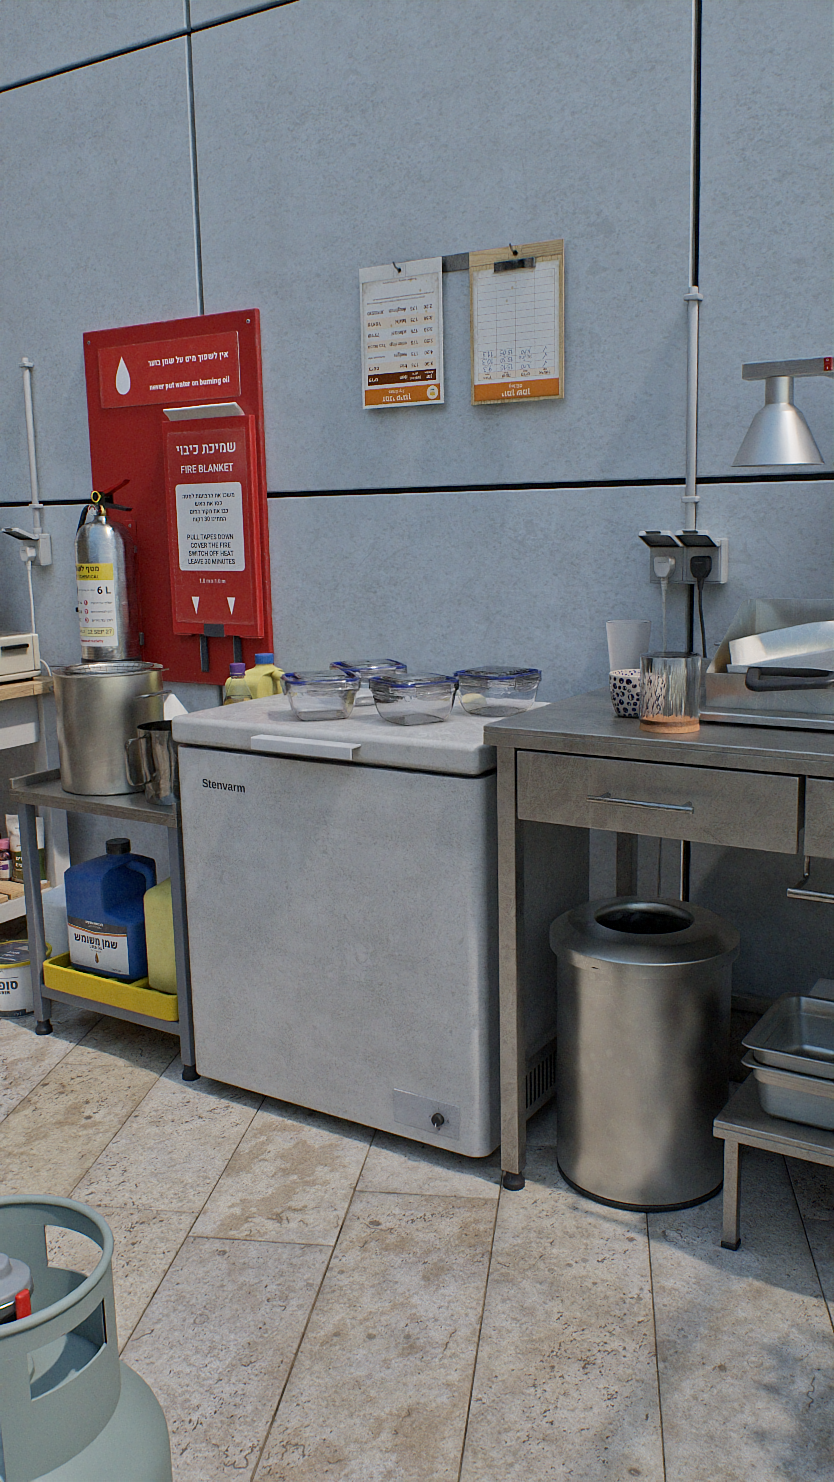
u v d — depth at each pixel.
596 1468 1.595
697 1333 1.854
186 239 3.126
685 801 1.944
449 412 2.795
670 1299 1.936
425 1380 1.767
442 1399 1.728
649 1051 2.124
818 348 2.341
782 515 2.428
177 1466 1.613
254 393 3.063
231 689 2.994
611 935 2.161
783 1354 1.803
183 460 3.191
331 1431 1.671
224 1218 2.190
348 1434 1.665
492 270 2.659
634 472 2.579
